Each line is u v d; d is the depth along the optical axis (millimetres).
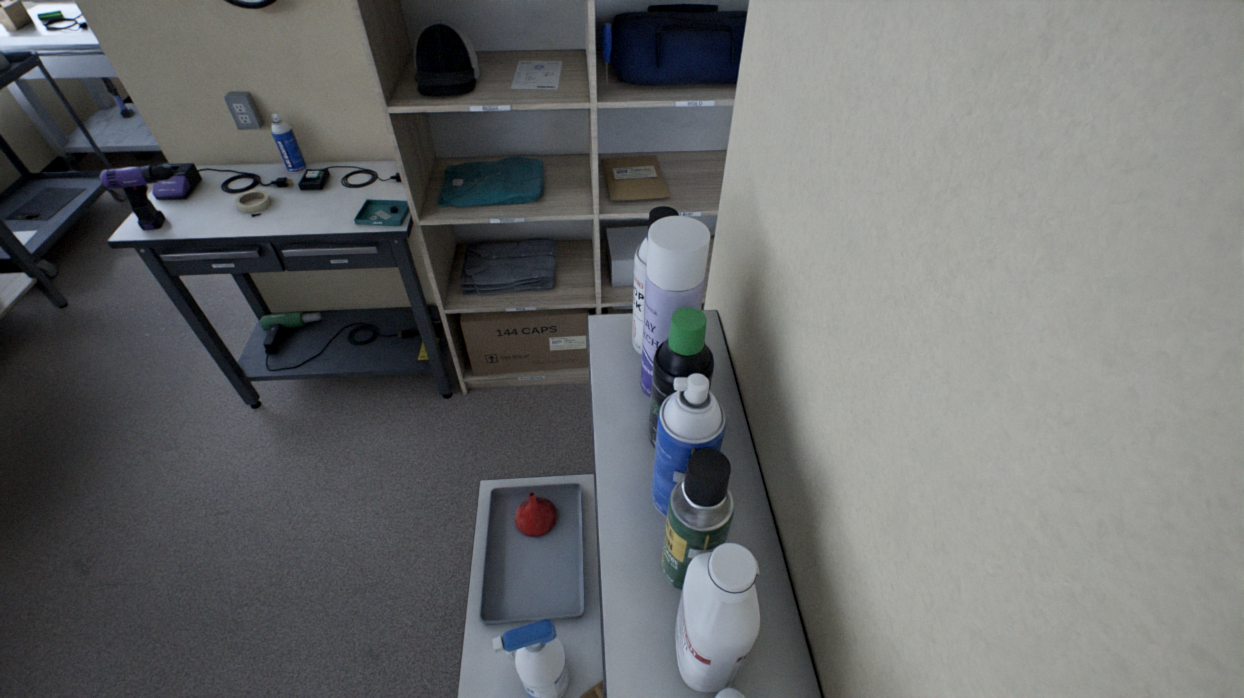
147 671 1821
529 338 2412
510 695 994
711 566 432
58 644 1872
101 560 2061
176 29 1872
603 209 2004
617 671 550
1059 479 256
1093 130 231
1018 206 272
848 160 442
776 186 607
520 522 1185
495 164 2130
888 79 380
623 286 2340
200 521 2165
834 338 482
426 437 2432
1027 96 264
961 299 317
